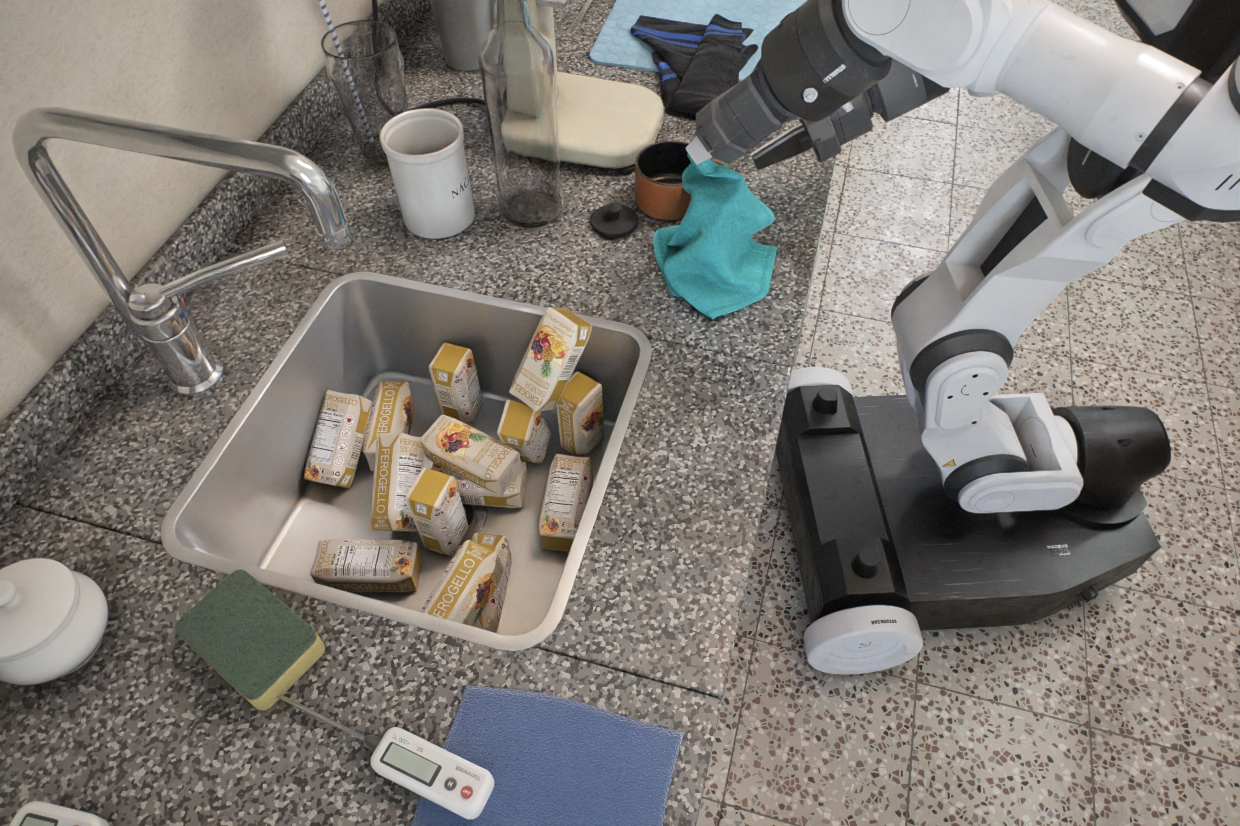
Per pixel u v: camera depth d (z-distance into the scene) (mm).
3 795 608
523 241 965
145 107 819
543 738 627
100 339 808
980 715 1525
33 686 656
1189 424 1918
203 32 871
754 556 1722
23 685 656
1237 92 530
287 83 1021
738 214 855
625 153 1016
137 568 717
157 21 811
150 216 855
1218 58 825
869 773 1466
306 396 909
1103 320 2115
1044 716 1524
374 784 611
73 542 732
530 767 615
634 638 676
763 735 1506
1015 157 2521
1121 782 1455
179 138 585
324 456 920
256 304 906
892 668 1579
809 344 2072
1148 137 569
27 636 606
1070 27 584
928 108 2677
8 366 735
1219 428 1910
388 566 845
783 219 985
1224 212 608
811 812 1429
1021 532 1559
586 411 902
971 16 583
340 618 688
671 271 912
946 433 1366
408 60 1199
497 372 993
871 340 2079
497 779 610
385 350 1020
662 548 725
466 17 1117
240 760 621
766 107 736
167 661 667
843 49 670
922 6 600
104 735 633
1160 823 1415
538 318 899
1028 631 1621
